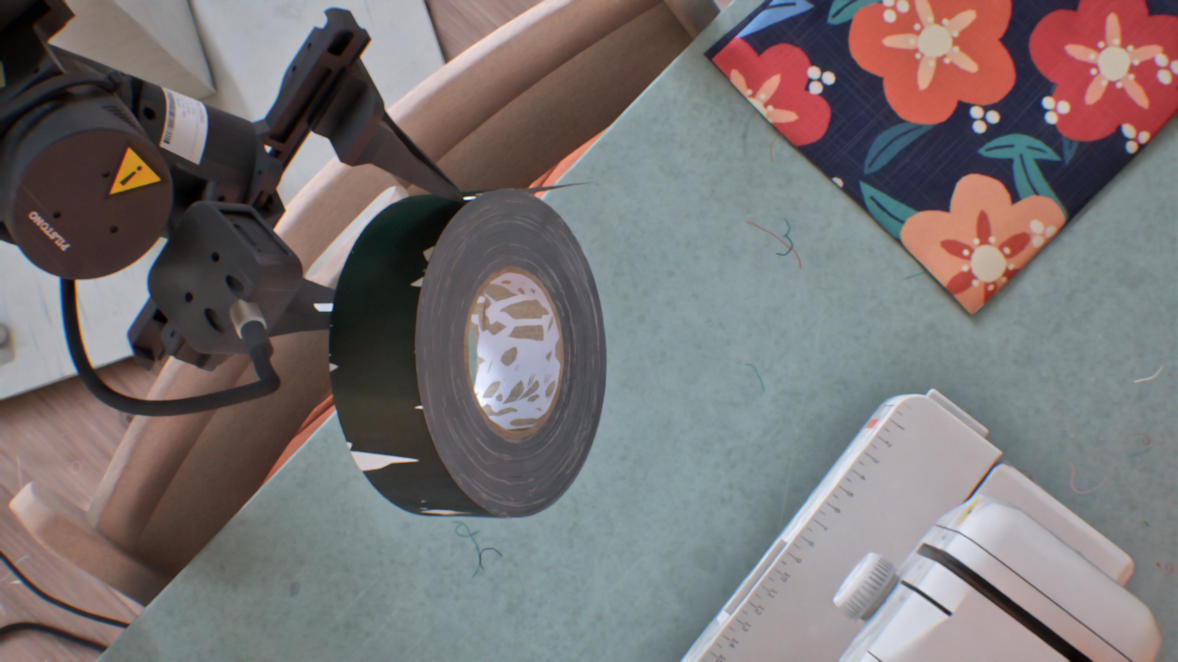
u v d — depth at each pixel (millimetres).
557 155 1491
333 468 1389
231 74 2125
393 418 1125
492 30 2140
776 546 1303
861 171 1392
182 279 1032
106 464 2129
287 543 1388
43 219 982
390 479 1148
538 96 1444
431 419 1120
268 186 1077
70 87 995
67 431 2130
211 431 1434
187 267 1031
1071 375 1390
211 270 1024
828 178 1394
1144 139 1392
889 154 1392
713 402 1390
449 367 1131
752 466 1389
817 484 1389
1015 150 1391
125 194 991
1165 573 1387
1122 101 1391
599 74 1454
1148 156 1394
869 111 1393
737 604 1302
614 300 1392
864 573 1176
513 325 1210
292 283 1027
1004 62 1394
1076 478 1388
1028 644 1103
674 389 1390
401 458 1135
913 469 1301
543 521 1388
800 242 1393
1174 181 1393
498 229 1164
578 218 1393
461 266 1141
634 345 1391
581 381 1212
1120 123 1391
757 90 1393
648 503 1388
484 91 1419
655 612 1386
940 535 1163
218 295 1022
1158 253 1392
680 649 1386
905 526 1300
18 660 2124
